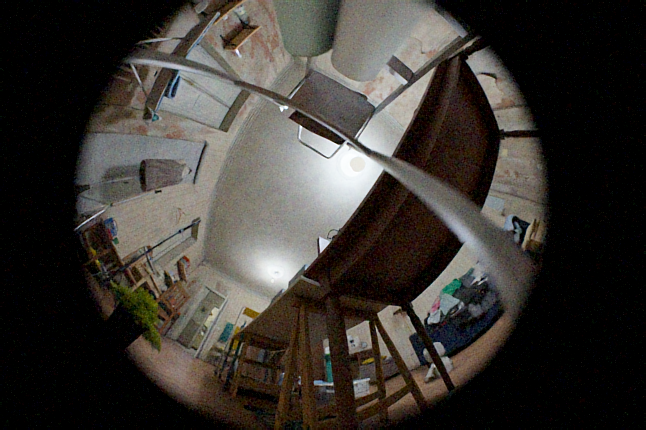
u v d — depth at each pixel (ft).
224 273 11.476
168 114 1.999
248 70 3.757
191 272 8.672
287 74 6.061
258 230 9.662
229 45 1.729
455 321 1.388
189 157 4.311
